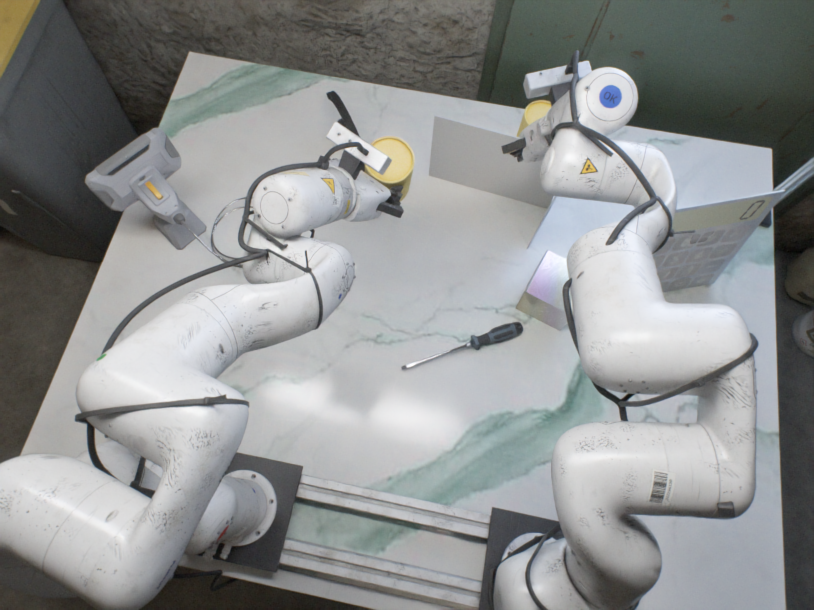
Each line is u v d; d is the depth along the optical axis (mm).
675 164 1327
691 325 495
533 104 1256
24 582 502
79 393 482
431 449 1103
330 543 1045
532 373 1156
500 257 1244
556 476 525
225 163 1322
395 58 1511
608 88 652
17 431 1803
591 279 550
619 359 498
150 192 1093
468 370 1157
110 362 483
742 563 1039
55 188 1458
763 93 1335
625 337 498
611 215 1281
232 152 1332
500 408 1131
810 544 1705
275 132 1352
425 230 1265
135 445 472
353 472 1088
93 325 1186
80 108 1493
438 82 1557
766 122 1417
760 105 1370
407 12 1361
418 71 1532
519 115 1372
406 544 1045
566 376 1154
